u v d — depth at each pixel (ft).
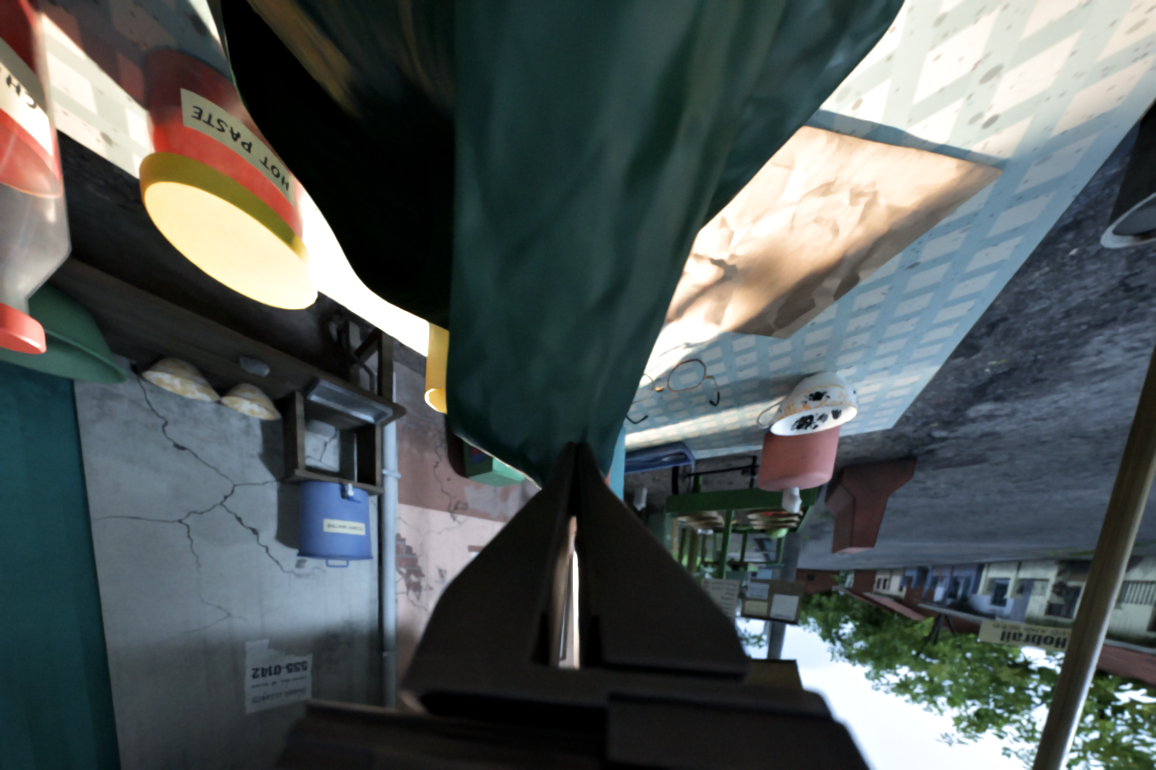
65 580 3.107
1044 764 2.409
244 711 4.165
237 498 3.854
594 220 0.204
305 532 3.840
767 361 1.370
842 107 0.616
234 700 4.071
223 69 0.613
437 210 0.588
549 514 0.217
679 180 0.191
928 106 0.608
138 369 3.157
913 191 0.739
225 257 0.758
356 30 0.283
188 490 3.531
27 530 2.938
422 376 5.501
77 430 3.075
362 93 0.347
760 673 7.779
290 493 4.258
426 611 6.184
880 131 0.646
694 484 7.385
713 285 1.011
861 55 0.472
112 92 0.654
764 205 0.782
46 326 2.103
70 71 0.627
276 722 4.461
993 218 0.788
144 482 3.283
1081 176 0.698
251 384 3.381
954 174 0.702
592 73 0.166
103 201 2.888
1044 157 0.671
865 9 0.434
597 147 0.183
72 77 0.636
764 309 1.093
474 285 0.232
